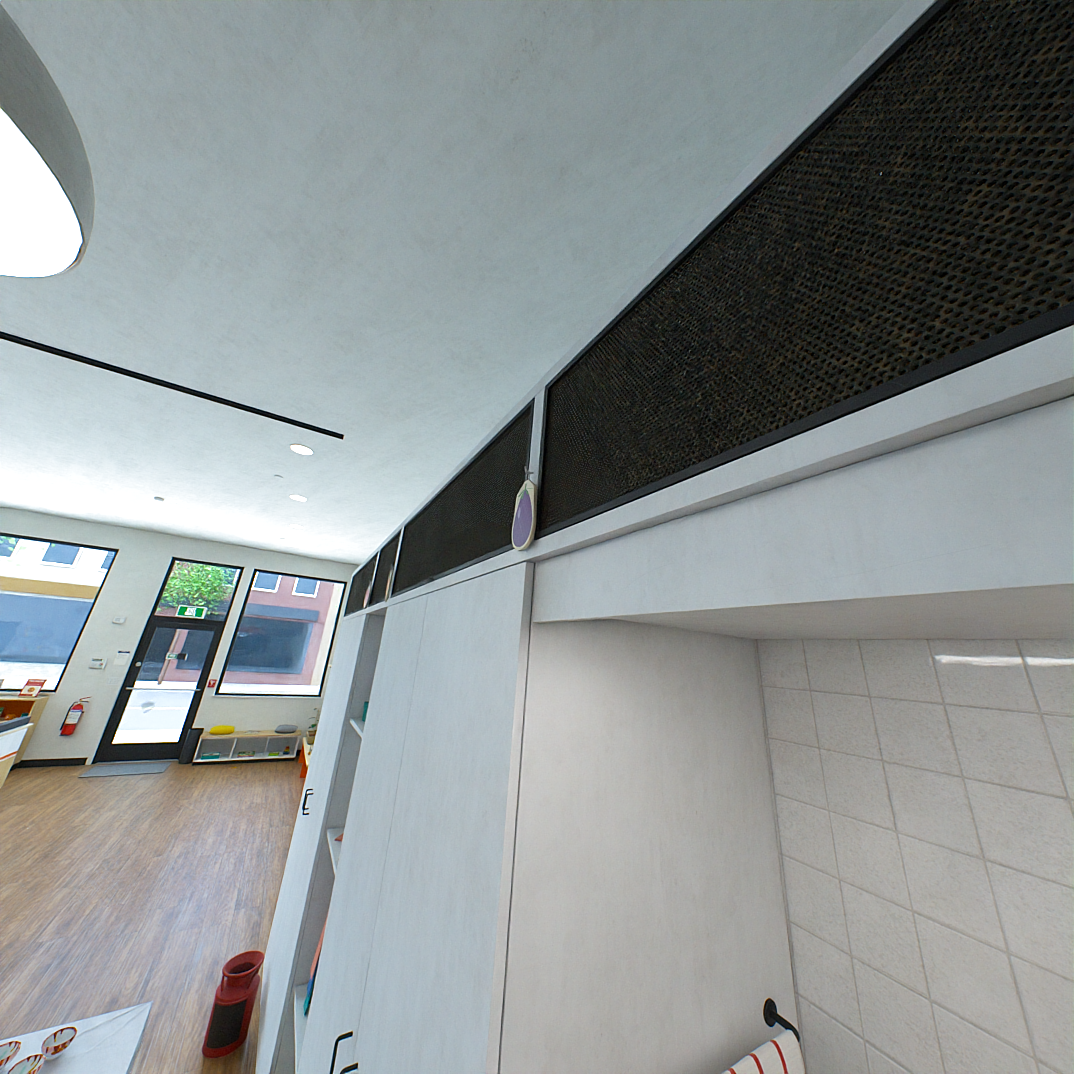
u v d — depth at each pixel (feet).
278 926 7.465
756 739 2.951
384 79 3.976
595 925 1.986
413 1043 2.157
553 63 3.783
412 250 5.661
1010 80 0.901
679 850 2.353
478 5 3.478
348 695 6.722
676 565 1.464
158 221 5.527
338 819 6.195
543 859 1.940
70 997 7.389
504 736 2.086
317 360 8.022
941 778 2.200
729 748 2.784
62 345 8.149
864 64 1.202
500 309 6.517
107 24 3.751
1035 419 0.784
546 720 2.137
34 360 8.687
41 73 1.273
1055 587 0.733
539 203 4.956
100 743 20.178
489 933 1.801
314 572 26.887
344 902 3.973
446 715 2.830
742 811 2.691
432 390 8.679
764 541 1.198
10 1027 6.765
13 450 13.425
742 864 2.571
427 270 5.943
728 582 1.269
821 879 2.541
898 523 0.931
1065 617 1.432
